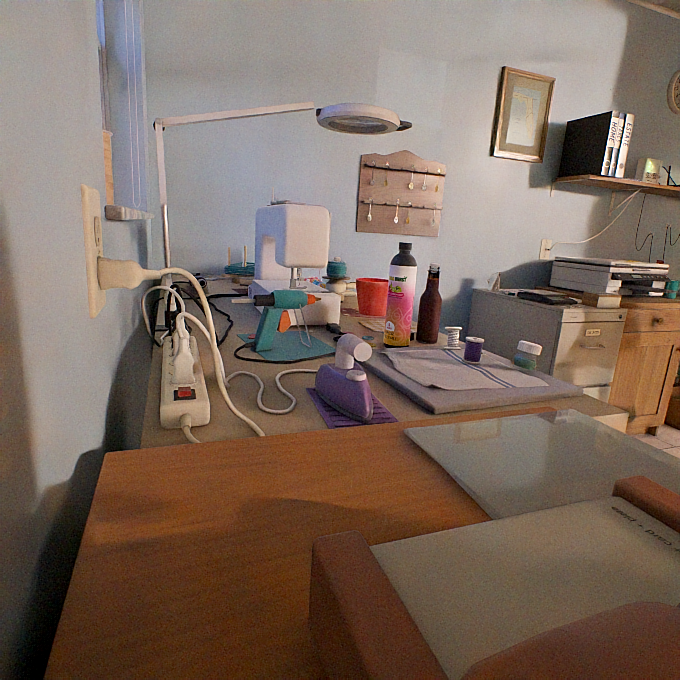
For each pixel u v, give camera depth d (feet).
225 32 5.814
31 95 0.860
